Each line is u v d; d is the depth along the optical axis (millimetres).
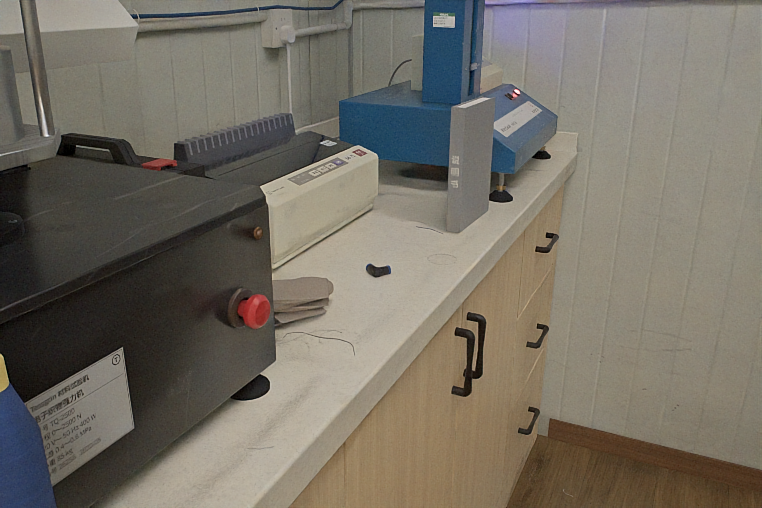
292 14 1707
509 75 1832
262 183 1112
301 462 628
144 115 1307
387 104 1401
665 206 1768
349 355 790
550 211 1722
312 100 1860
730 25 1578
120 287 502
